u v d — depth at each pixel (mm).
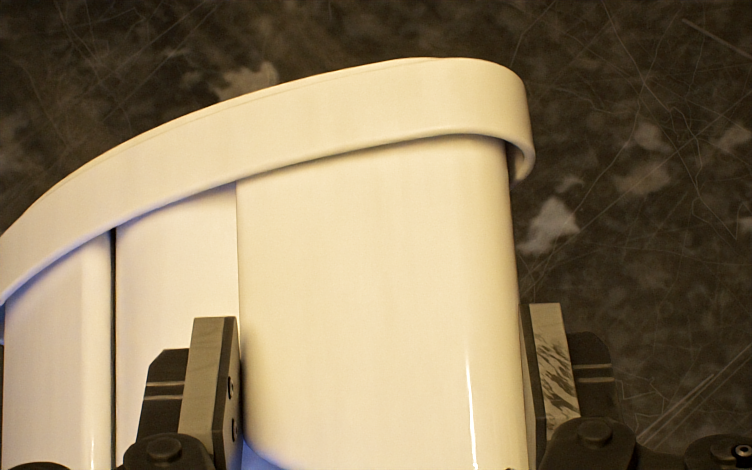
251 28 527
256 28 527
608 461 284
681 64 503
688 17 510
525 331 319
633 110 497
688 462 283
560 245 480
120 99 521
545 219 485
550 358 311
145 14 534
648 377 459
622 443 288
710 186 483
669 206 482
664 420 453
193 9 533
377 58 516
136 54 528
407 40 518
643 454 294
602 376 313
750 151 487
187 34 529
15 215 506
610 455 285
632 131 494
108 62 527
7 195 510
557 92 503
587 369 315
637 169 488
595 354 319
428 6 523
